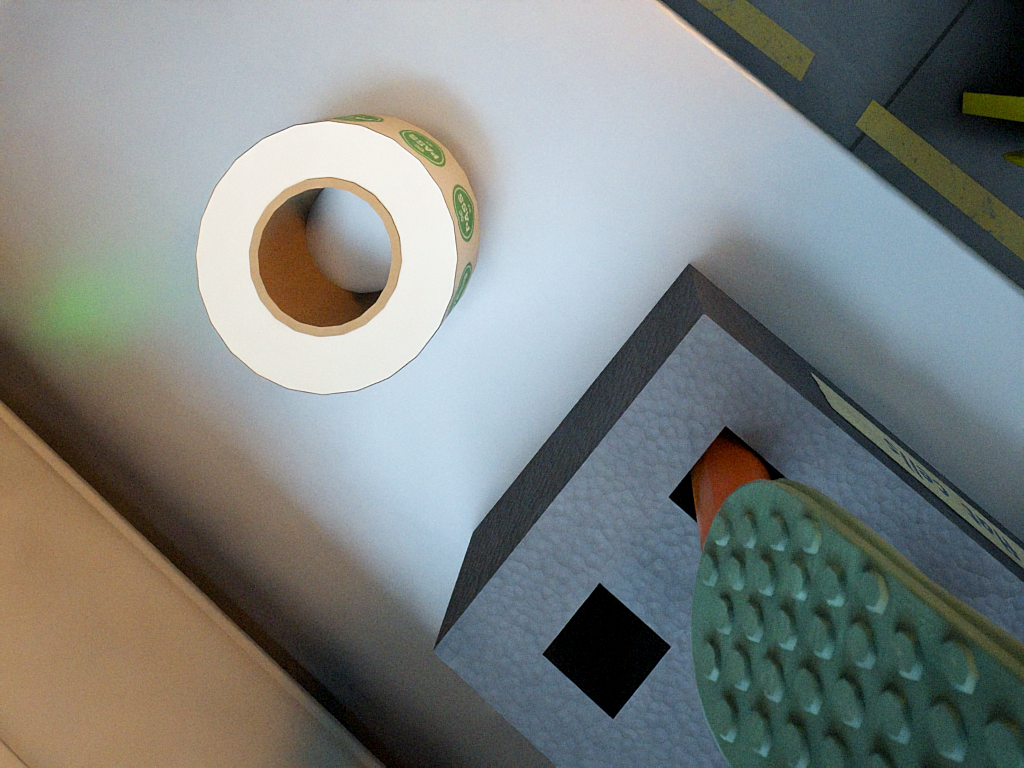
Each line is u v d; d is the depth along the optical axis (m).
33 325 0.178
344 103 0.175
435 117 0.174
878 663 0.051
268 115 0.177
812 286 0.166
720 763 0.130
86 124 0.179
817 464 0.131
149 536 0.173
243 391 0.173
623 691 0.134
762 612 0.062
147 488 0.173
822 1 0.938
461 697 0.166
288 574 0.170
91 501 0.162
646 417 0.134
